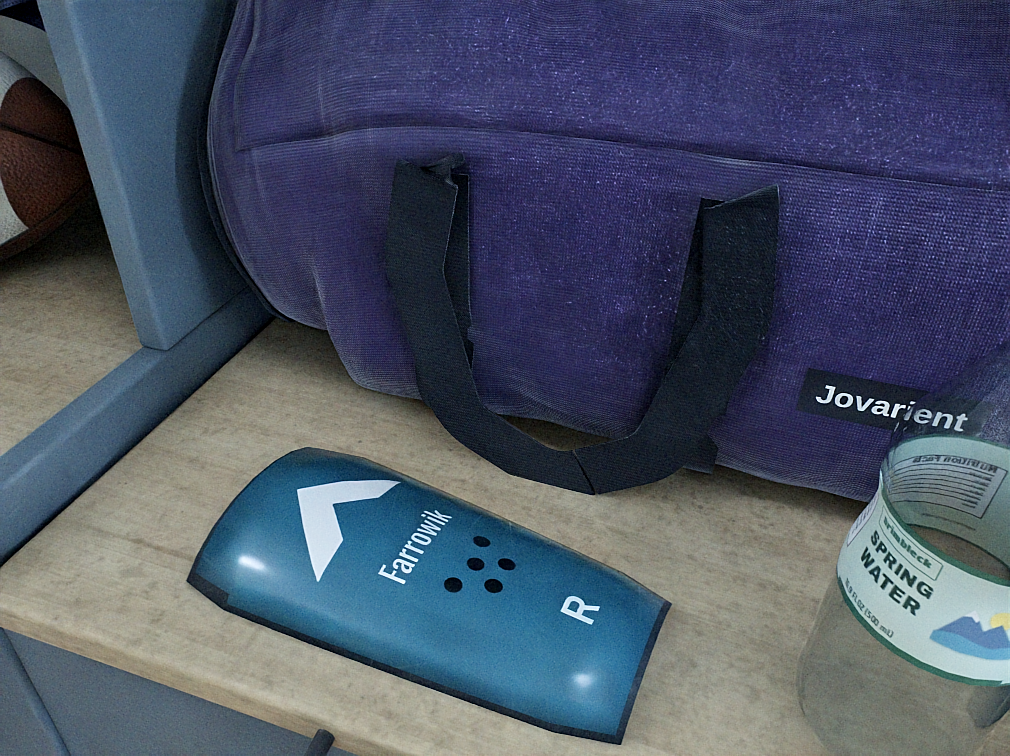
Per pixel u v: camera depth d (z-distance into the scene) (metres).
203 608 0.347
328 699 0.315
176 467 0.414
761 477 0.389
